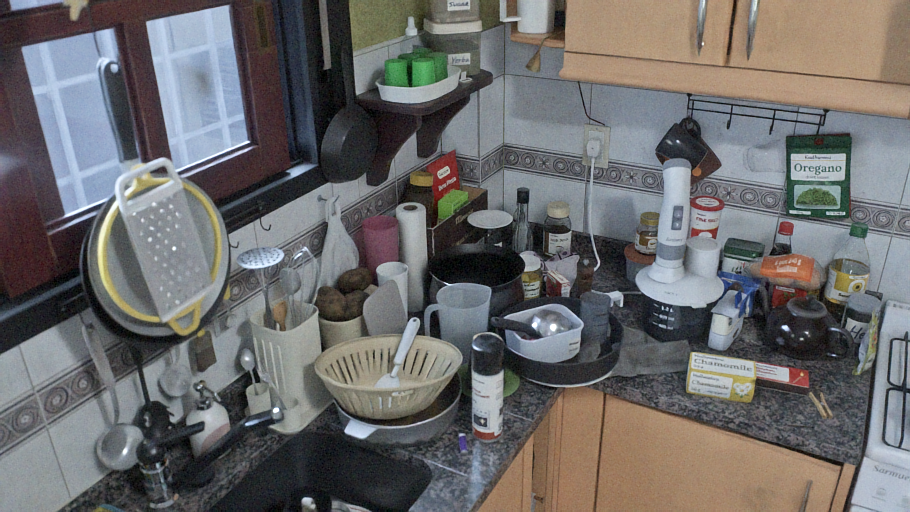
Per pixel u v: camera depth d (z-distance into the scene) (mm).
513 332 1566
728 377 1487
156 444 1239
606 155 1993
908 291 1755
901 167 1658
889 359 1641
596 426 1667
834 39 1364
